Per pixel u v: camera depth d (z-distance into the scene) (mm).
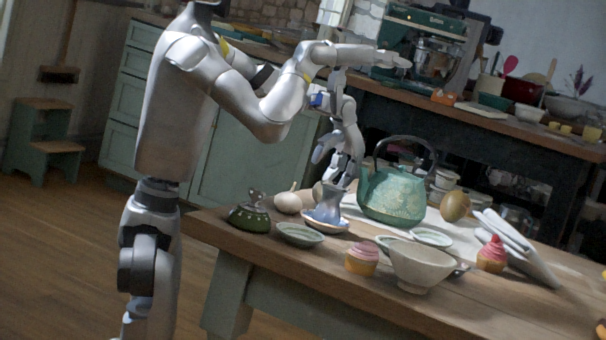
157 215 1763
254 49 4155
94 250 3708
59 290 3209
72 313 3048
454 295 1640
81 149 4535
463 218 2340
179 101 1676
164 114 1681
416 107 3887
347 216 2012
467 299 1637
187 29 1688
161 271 1693
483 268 1864
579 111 4880
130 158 4544
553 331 1588
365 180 2033
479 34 4548
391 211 2004
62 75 4636
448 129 3832
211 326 1756
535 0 8694
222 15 1724
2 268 3266
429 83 4013
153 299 1695
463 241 2079
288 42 4494
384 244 1772
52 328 2895
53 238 3717
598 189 5458
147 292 1699
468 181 5098
